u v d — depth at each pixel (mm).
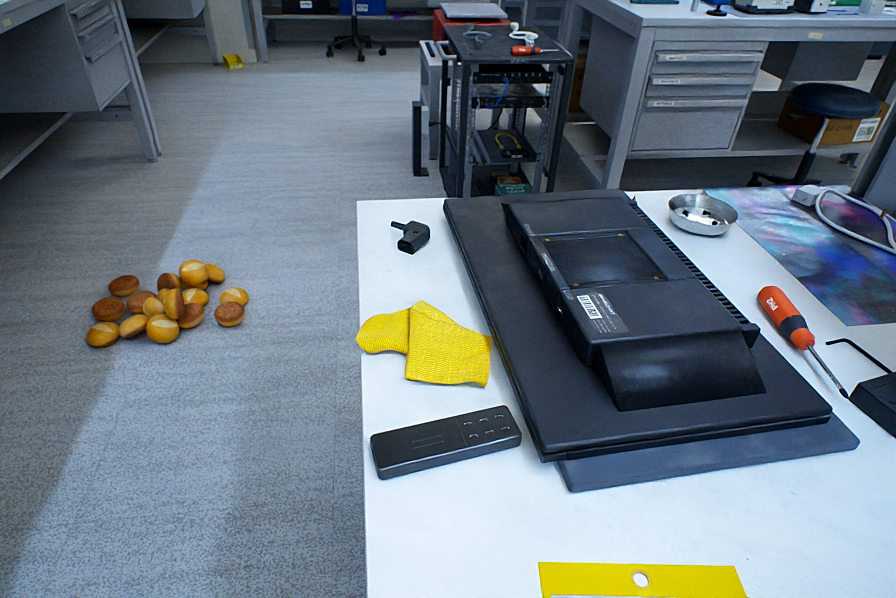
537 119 3690
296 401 1684
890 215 1040
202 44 4405
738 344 591
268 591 1242
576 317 602
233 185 2797
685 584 447
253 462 1508
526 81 2104
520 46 2020
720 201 925
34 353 1811
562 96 2089
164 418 1617
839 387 609
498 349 631
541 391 560
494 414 560
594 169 2423
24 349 1824
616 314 607
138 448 1532
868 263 837
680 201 940
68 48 2224
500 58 1988
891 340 699
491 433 541
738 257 842
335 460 1522
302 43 5068
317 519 1383
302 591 1244
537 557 462
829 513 503
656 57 1979
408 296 739
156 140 2999
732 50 2014
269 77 4230
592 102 2487
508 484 517
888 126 963
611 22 2134
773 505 508
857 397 604
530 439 559
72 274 2160
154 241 2365
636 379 559
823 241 887
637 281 663
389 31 5206
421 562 456
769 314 722
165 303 1836
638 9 1998
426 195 2778
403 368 632
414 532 476
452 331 657
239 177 2871
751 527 490
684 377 566
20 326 1912
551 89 2137
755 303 751
